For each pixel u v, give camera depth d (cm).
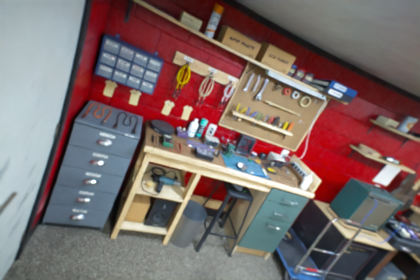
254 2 163.6
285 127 236.0
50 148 137.0
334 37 157.8
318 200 303.5
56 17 86.4
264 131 234.5
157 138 188.7
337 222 266.7
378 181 307.8
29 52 74.7
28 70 77.7
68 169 173.8
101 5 147.3
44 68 89.3
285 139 250.5
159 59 183.6
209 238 247.5
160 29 185.6
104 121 170.2
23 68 74.3
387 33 112.9
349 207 262.9
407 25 96.6
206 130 230.1
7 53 63.9
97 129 165.4
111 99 200.3
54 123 126.2
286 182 222.3
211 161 191.8
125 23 179.9
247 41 183.9
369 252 275.0
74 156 170.5
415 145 292.4
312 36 183.6
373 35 123.1
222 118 224.7
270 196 217.3
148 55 177.3
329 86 204.4
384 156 268.1
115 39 173.7
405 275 335.1
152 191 195.5
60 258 176.4
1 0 56.1
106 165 178.2
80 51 122.4
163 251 212.0
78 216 190.3
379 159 260.8
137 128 184.9
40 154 122.4
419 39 105.9
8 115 75.3
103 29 173.9
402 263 340.3
